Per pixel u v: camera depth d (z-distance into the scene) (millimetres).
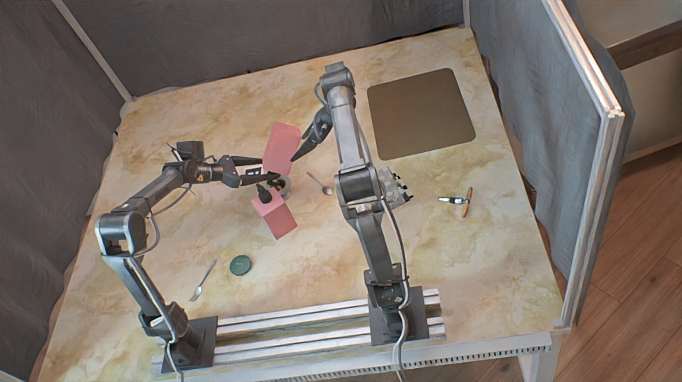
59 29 1849
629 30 1661
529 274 1295
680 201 2206
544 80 1138
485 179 1503
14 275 1457
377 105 1796
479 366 1986
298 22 1947
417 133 1671
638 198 2260
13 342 1417
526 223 1384
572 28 803
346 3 1884
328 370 1269
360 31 1969
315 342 1282
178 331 1227
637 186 2297
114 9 1883
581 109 889
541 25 1065
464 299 1295
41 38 1736
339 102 1117
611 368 1874
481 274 1325
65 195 1724
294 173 1696
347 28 1966
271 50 2016
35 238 1558
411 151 1630
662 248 2100
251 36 1974
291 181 1678
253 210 1640
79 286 1617
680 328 1901
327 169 1673
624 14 1717
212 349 1322
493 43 1629
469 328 1247
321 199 1602
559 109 1041
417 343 1255
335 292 1392
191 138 1930
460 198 1455
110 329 1491
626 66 2744
